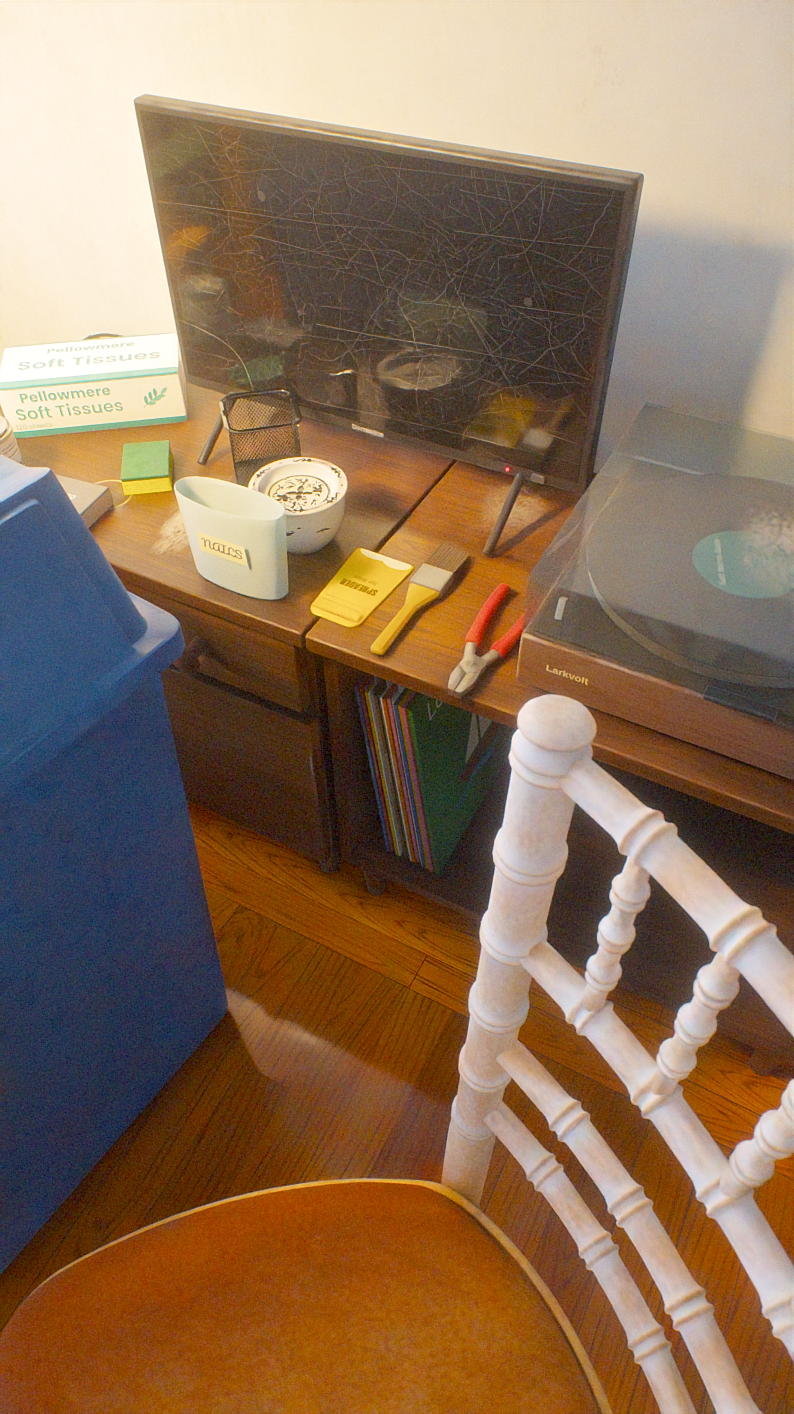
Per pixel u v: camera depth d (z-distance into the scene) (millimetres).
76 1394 572
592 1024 451
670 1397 502
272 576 970
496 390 991
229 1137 1152
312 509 988
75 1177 1085
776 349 988
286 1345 587
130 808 833
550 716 384
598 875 1264
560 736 378
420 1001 1269
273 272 1028
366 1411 563
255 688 1083
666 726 841
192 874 984
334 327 1037
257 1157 1136
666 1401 502
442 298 951
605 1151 509
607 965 425
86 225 1326
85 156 1248
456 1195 687
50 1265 1060
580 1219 560
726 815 1330
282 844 1445
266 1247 628
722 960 352
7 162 1319
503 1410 565
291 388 1125
